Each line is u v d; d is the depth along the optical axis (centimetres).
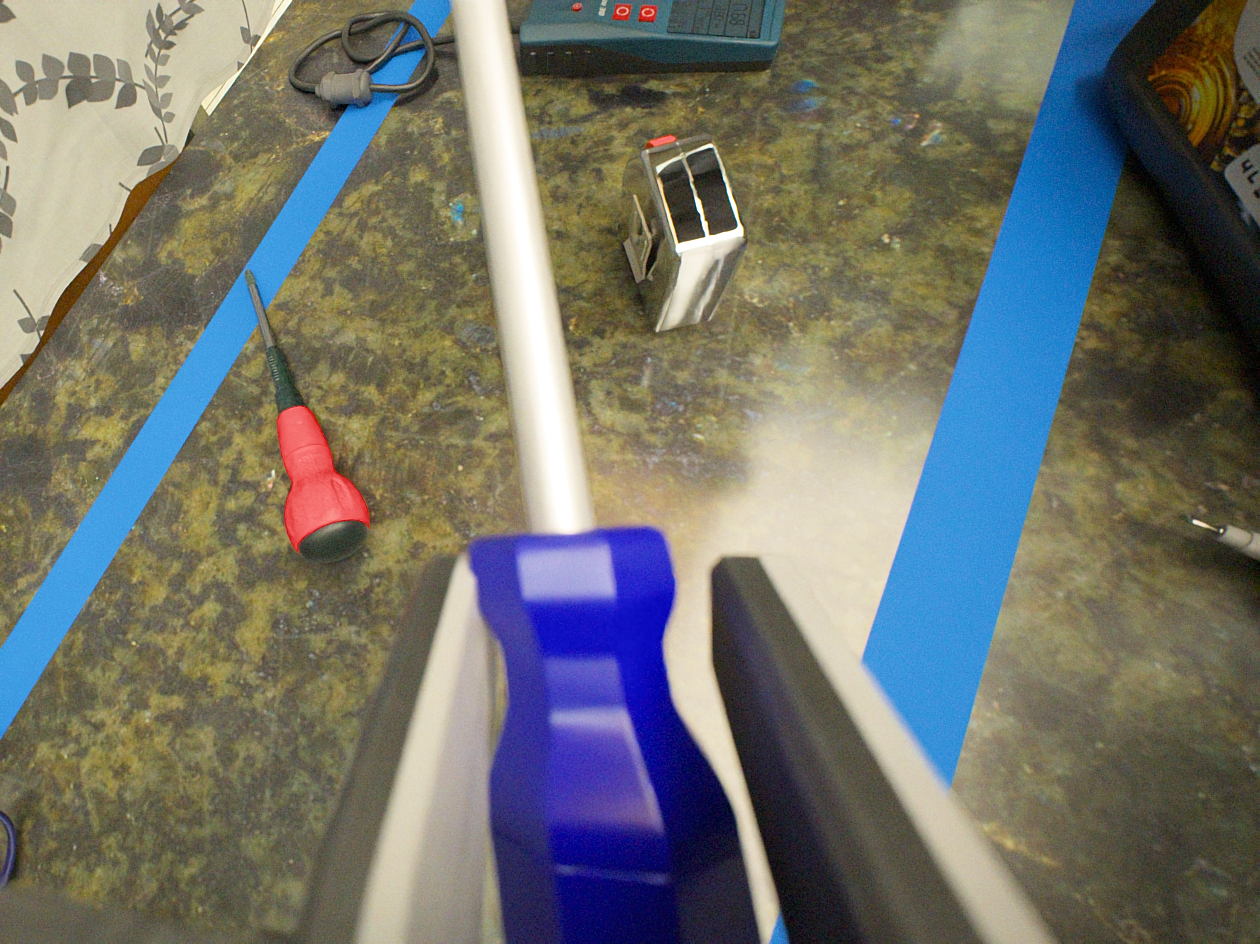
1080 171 26.6
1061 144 27.2
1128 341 23.7
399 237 36.2
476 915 6.8
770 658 6.3
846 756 5.1
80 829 28.1
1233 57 21.6
